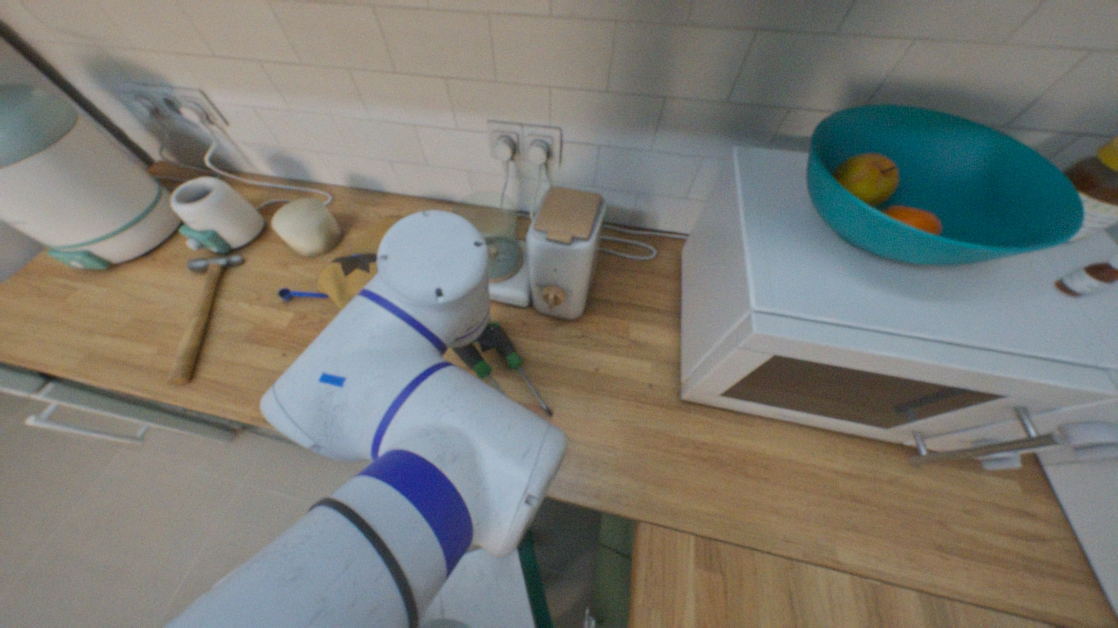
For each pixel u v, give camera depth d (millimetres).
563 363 655
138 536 1298
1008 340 370
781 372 461
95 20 692
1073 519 501
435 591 189
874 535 503
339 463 1418
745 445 571
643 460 563
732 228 501
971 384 377
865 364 389
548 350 670
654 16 497
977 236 395
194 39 680
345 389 265
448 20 558
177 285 775
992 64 462
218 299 752
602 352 666
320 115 766
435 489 203
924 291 405
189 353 662
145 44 713
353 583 155
